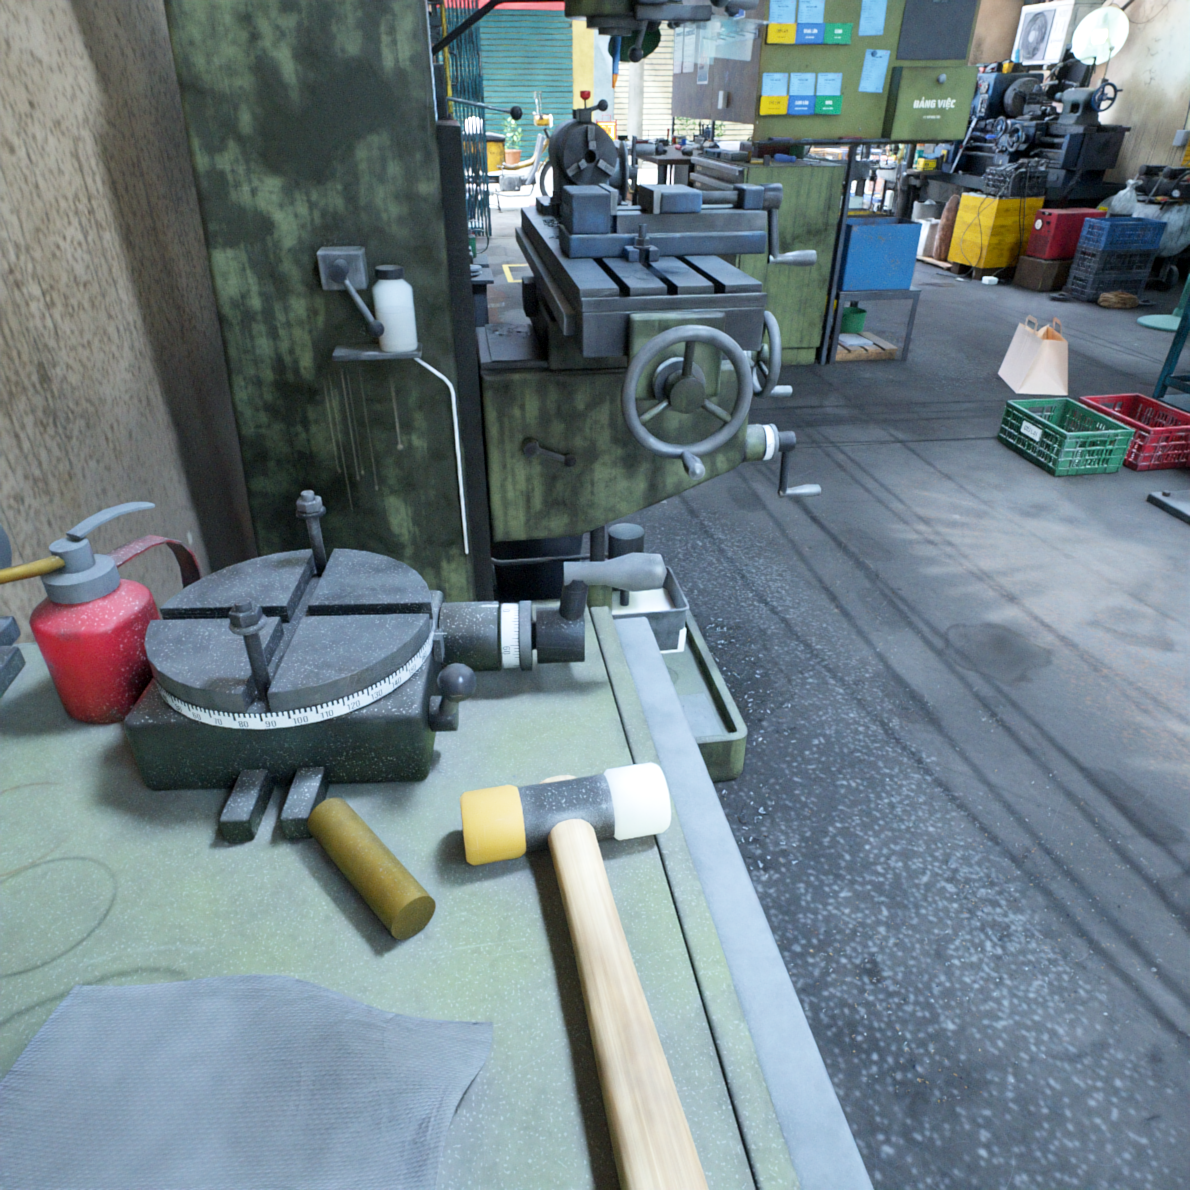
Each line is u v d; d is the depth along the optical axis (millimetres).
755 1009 351
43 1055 324
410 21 1058
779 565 2448
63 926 375
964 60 3646
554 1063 322
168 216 1384
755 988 359
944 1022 1245
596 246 1178
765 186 1222
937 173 7072
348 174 1132
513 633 501
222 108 1074
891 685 1951
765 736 1793
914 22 3536
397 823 427
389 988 349
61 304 986
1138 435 3030
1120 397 3304
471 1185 287
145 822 428
